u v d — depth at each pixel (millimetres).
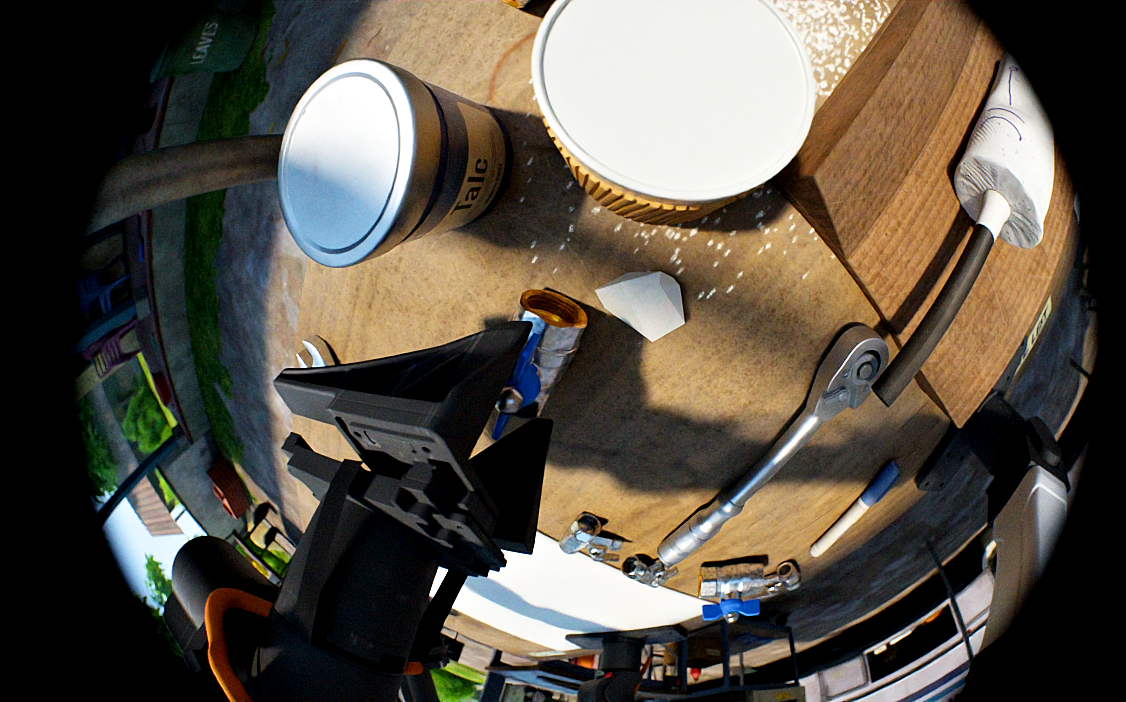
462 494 101
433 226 138
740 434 229
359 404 92
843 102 105
